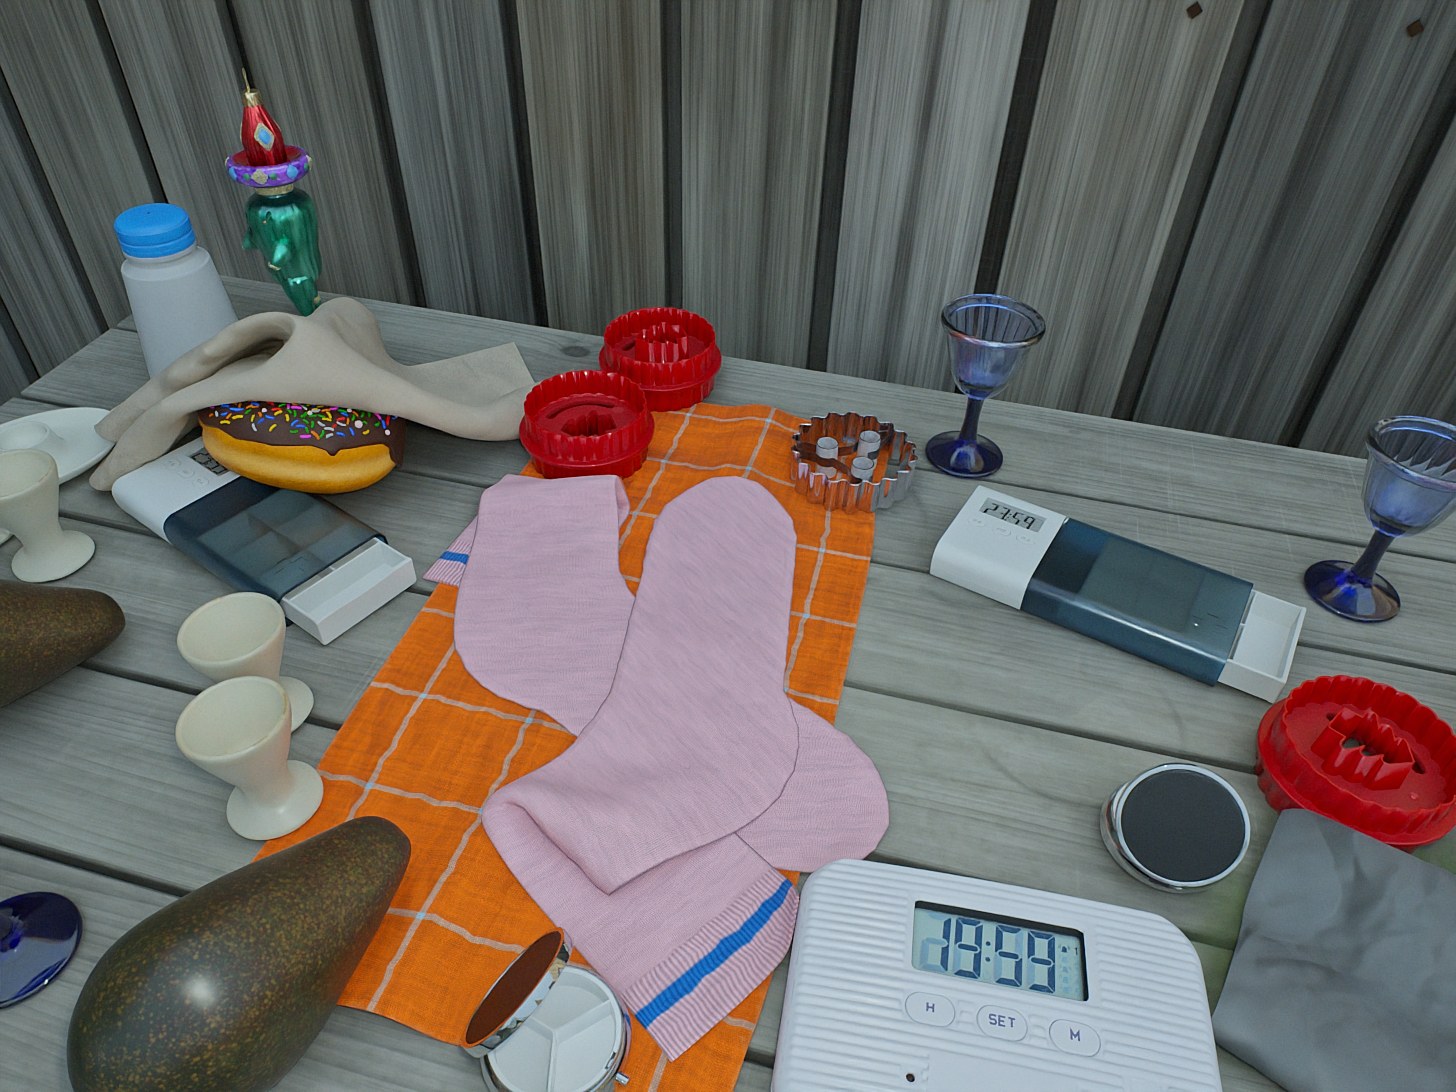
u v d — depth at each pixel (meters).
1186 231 0.671
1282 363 0.693
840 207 0.721
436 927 0.375
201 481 0.543
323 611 0.499
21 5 0.772
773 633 0.493
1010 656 0.490
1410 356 0.669
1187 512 0.575
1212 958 0.380
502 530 0.539
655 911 0.386
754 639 0.489
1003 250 0.705
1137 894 0.399
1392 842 0.397
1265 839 0.419
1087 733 0.459
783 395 0.652
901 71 0.638
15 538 0.538
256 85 0.763
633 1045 0.351
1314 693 0.444
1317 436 0.721
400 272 0.834
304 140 0.781
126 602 0.505
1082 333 0.717
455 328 0.705
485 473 0.586
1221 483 0.593
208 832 0.411
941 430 0.627
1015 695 0.472
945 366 0.760
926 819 0.422
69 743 0.442
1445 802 0.406
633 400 0.600
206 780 0.429
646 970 0.369
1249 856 0.413
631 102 0.696
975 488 0.585
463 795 0.424
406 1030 0.355
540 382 0.619
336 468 0.527
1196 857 0.384
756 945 0.376
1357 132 0.595
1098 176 0.648
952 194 0.678
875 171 0.682
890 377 0.778
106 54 0.784
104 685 0.466
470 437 0.577
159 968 0.300
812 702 0.465
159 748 0.441
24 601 0.440
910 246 0.708
